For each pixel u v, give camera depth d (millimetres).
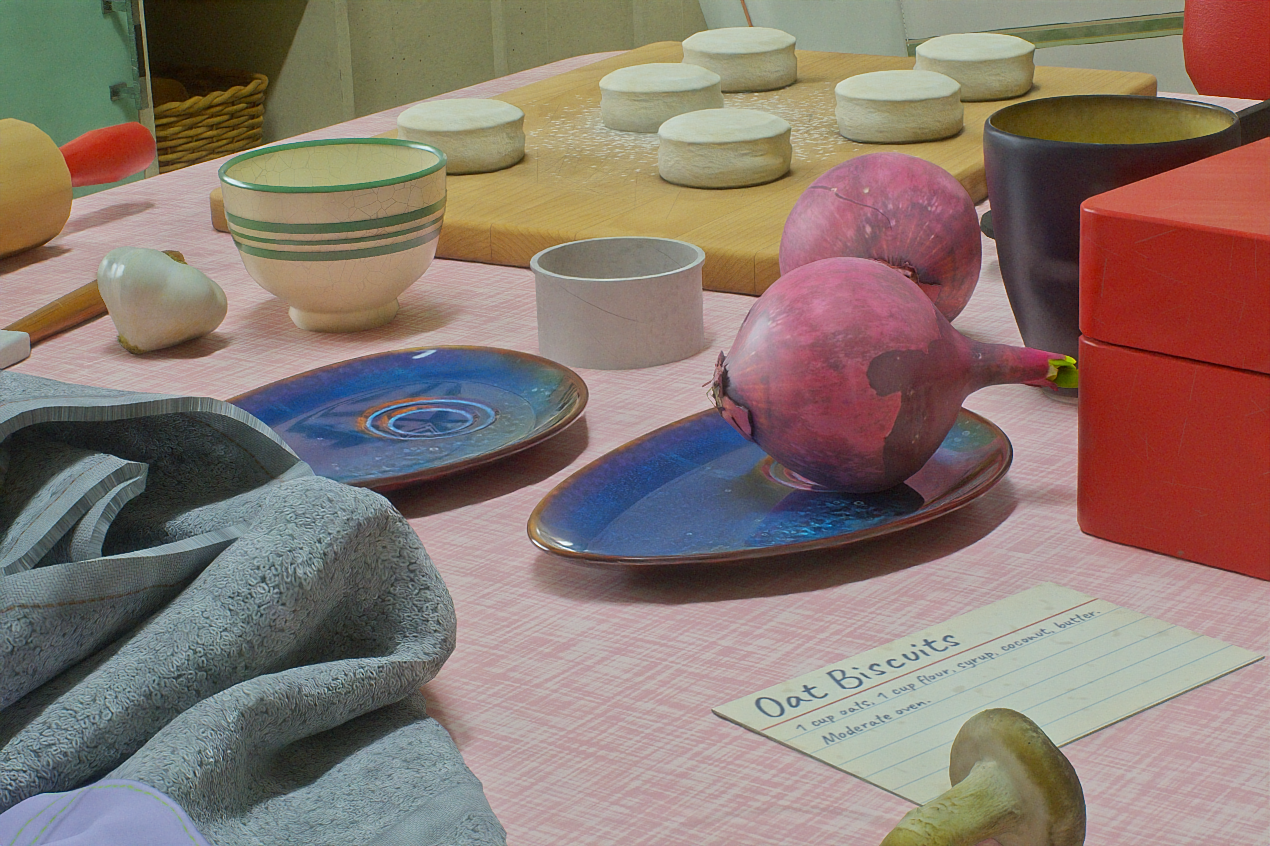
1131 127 959
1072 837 602
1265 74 1745
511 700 713
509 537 831
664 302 991
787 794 654
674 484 850
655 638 750
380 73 3399
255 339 1051
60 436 773
